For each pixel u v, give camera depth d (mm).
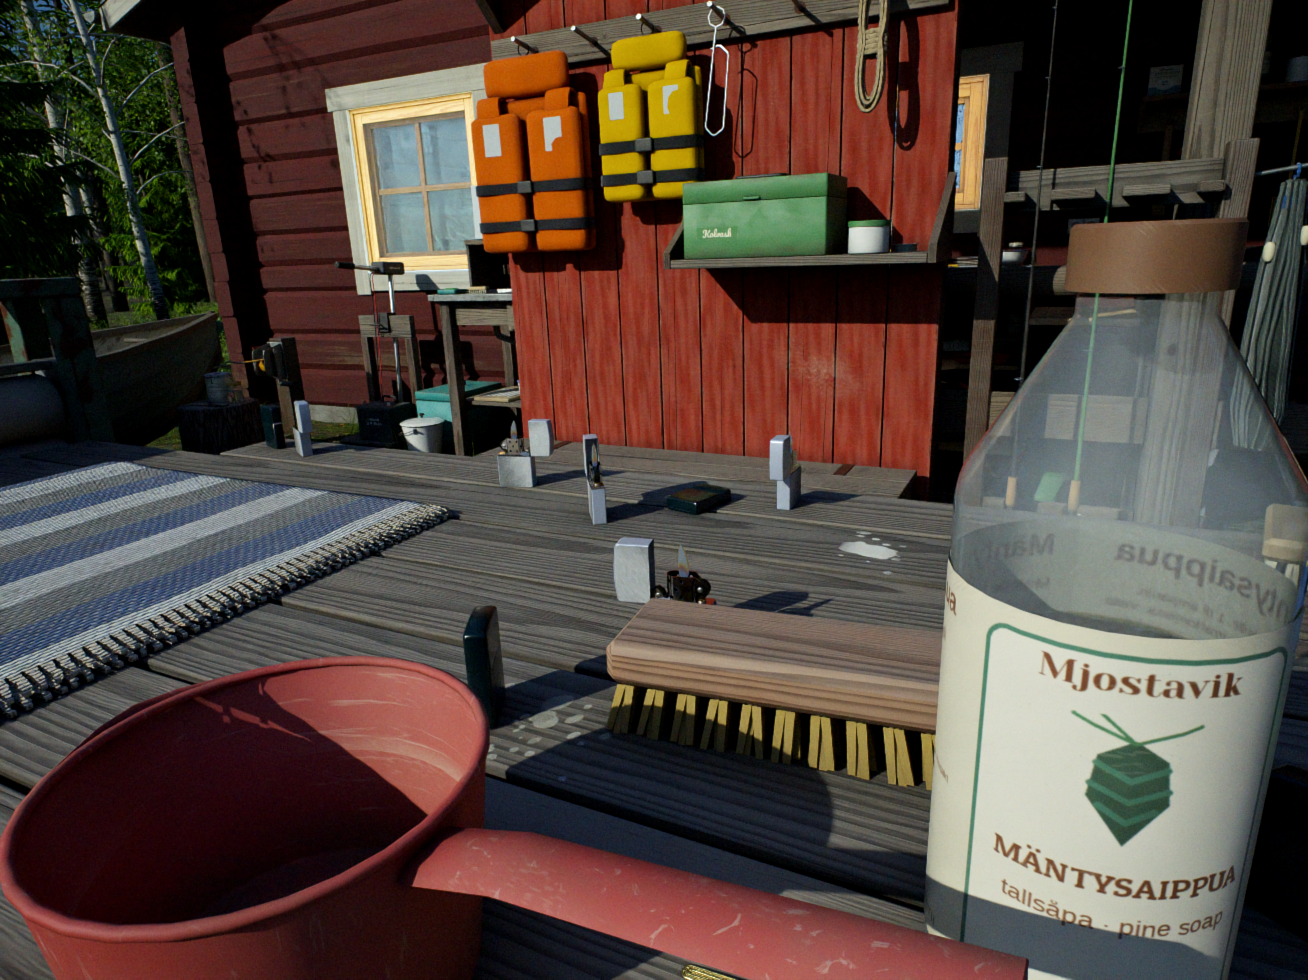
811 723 382
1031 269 1933
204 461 1040
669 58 2109
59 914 204
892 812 357
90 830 273
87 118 12912
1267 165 3524
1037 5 3732
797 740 392
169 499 844
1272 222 1739
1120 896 211
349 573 652
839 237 2031
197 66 5018
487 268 4385
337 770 337
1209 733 196
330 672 330
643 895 193
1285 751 388
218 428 3709
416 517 771
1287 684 206
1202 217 1913
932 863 262
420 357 5013
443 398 4424
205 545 702
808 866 332
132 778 294
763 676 380
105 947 201
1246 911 299
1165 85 3535
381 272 4582
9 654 516
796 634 407
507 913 311
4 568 666
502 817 364
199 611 577
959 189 4115
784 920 179
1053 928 222
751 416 2382
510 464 868
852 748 378
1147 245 190
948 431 2351
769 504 782
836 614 548
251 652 527
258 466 1004
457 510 801
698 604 446
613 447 2544
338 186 4936
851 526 716
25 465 1056
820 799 368
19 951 302
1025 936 227
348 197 4900
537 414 2723
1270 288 1748
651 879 198
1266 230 3600
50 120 14670
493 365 4781
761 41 2089
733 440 2428
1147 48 3598
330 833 340
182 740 310
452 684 306
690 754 404
